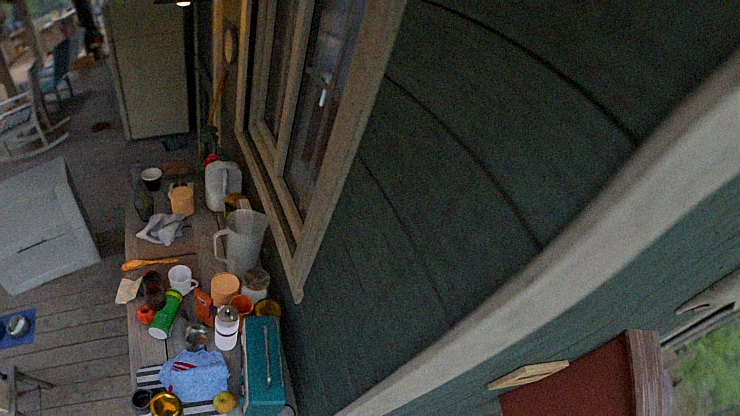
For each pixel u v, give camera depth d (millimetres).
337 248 644
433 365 433
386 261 481
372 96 340
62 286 2186
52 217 1697
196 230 1263
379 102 340
